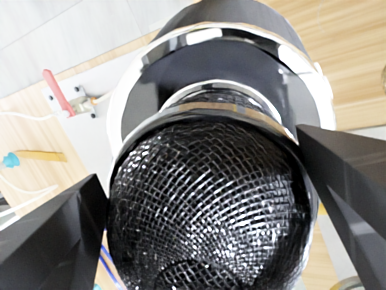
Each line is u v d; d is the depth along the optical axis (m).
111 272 0.708
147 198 0.081
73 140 0.552
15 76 1.925
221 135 0.086
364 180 0.060
